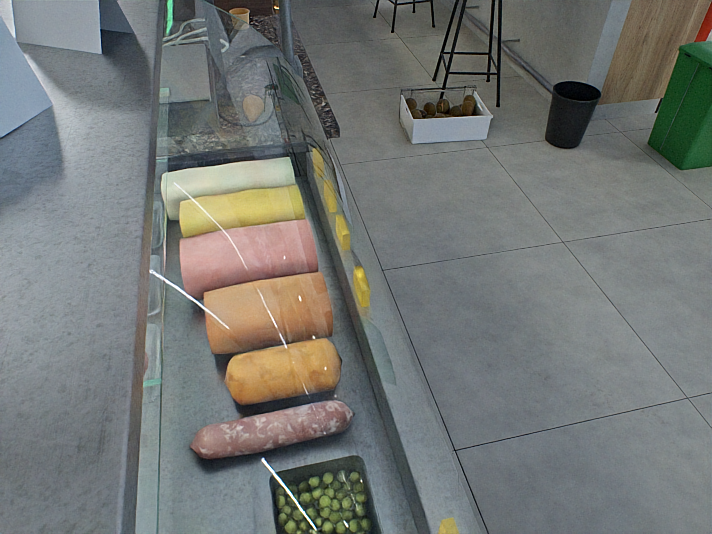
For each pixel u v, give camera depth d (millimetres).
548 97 3531
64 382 353
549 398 1868
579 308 2182
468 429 1776
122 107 633
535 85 3659
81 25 738
